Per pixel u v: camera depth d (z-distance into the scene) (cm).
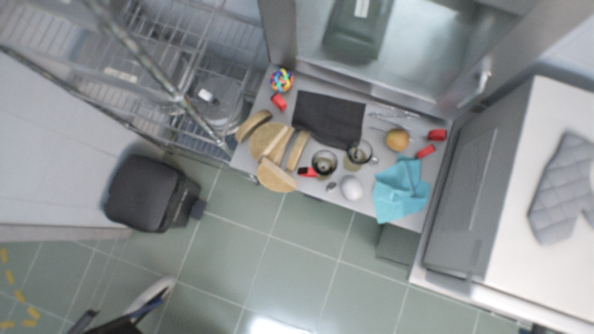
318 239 196.9
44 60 106.8
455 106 99.0
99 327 121.7
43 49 105.1
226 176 203.5
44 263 195.3
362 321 189.0
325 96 114.3
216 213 199.8
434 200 120.4
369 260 194.7
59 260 195.6
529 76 98.8
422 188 108.5
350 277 193.1
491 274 74.7
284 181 104.4
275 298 191.4
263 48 139.3
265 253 195.7
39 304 191.4
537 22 60.2
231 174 203.7
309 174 103.8
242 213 199.7
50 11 72.9
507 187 78.2
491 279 74.5
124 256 195.8
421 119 113.1
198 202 197.6
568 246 75.6
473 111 125.6
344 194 105.1
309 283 192.7
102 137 146.7
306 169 103.9
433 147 104.8
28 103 106.4
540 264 74.9
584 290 73.9
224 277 193.5
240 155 111.4
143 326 189.2
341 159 110.9
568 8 55.2
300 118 112.8
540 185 77.2
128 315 141.8
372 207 108.2
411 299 190.8
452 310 189.6
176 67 110.4
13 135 105.0
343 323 188.9
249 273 193.8
